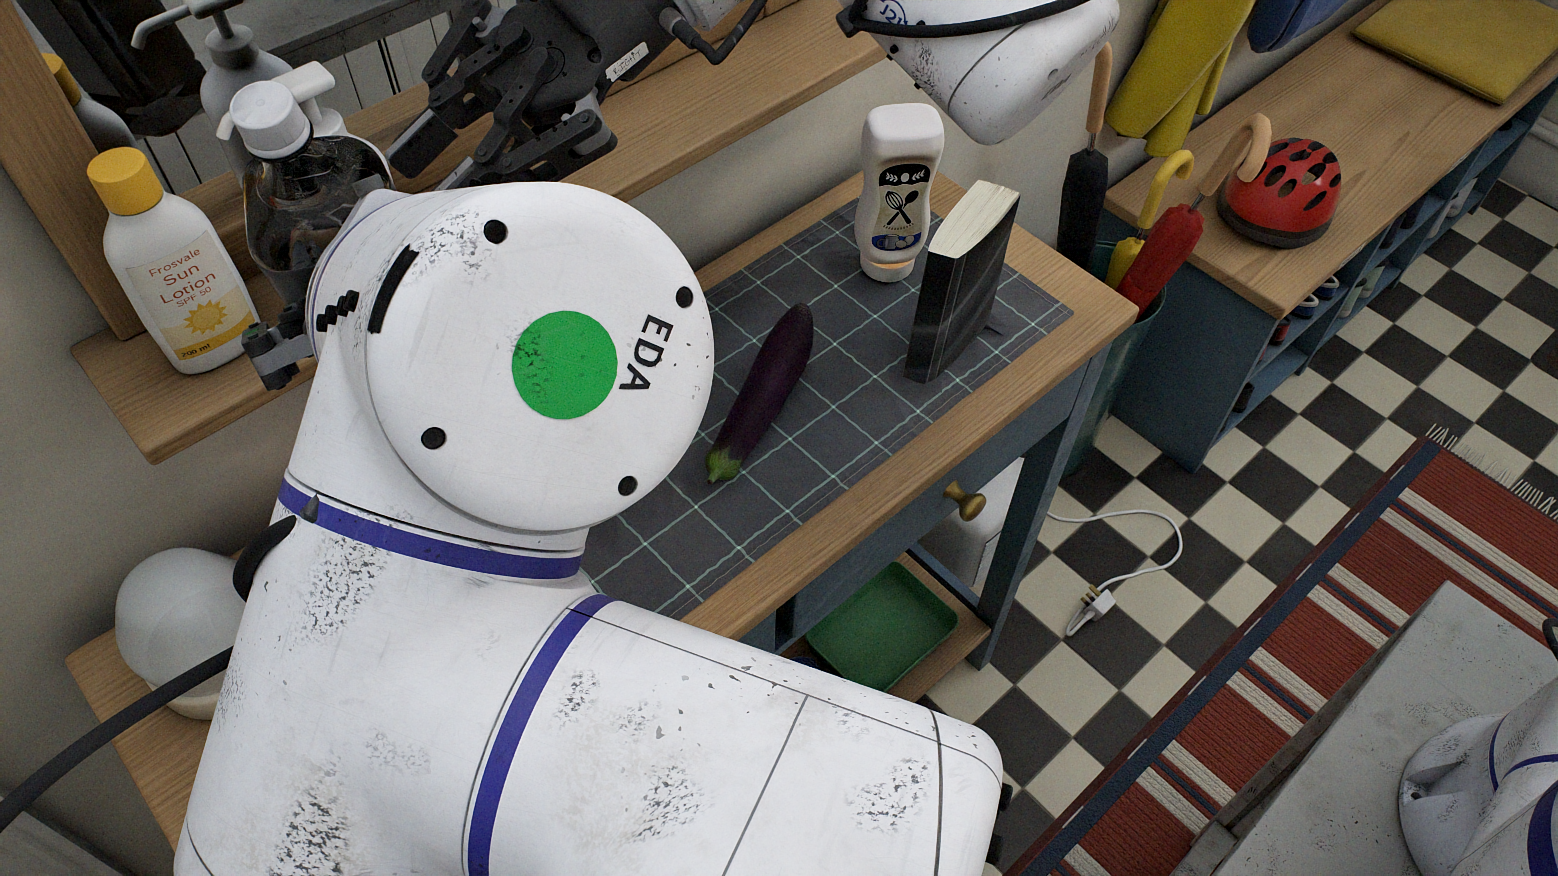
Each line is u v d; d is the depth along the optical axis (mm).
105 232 690
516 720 324
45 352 788
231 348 780
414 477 305
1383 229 1869
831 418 1097
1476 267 2448
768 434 1084
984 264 1044
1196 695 1827
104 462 878
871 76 1268
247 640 348
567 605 355
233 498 994
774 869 284
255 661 342
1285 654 1873
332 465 337
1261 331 1797
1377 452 2140
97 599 958
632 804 311
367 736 329
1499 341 2320
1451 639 1050
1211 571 1976
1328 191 1760
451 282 291
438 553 334
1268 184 1898
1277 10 1771
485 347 298
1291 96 2045
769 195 1273
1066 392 1225
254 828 335
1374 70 2098
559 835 316
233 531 1019
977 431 1092
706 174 1173
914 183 1104
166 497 942
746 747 318
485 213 296
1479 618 1063
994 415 1105
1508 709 1009
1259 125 1377
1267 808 952
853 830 303
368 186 434
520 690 328
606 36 586
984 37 552
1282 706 1818
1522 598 1946
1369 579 1964
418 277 290
